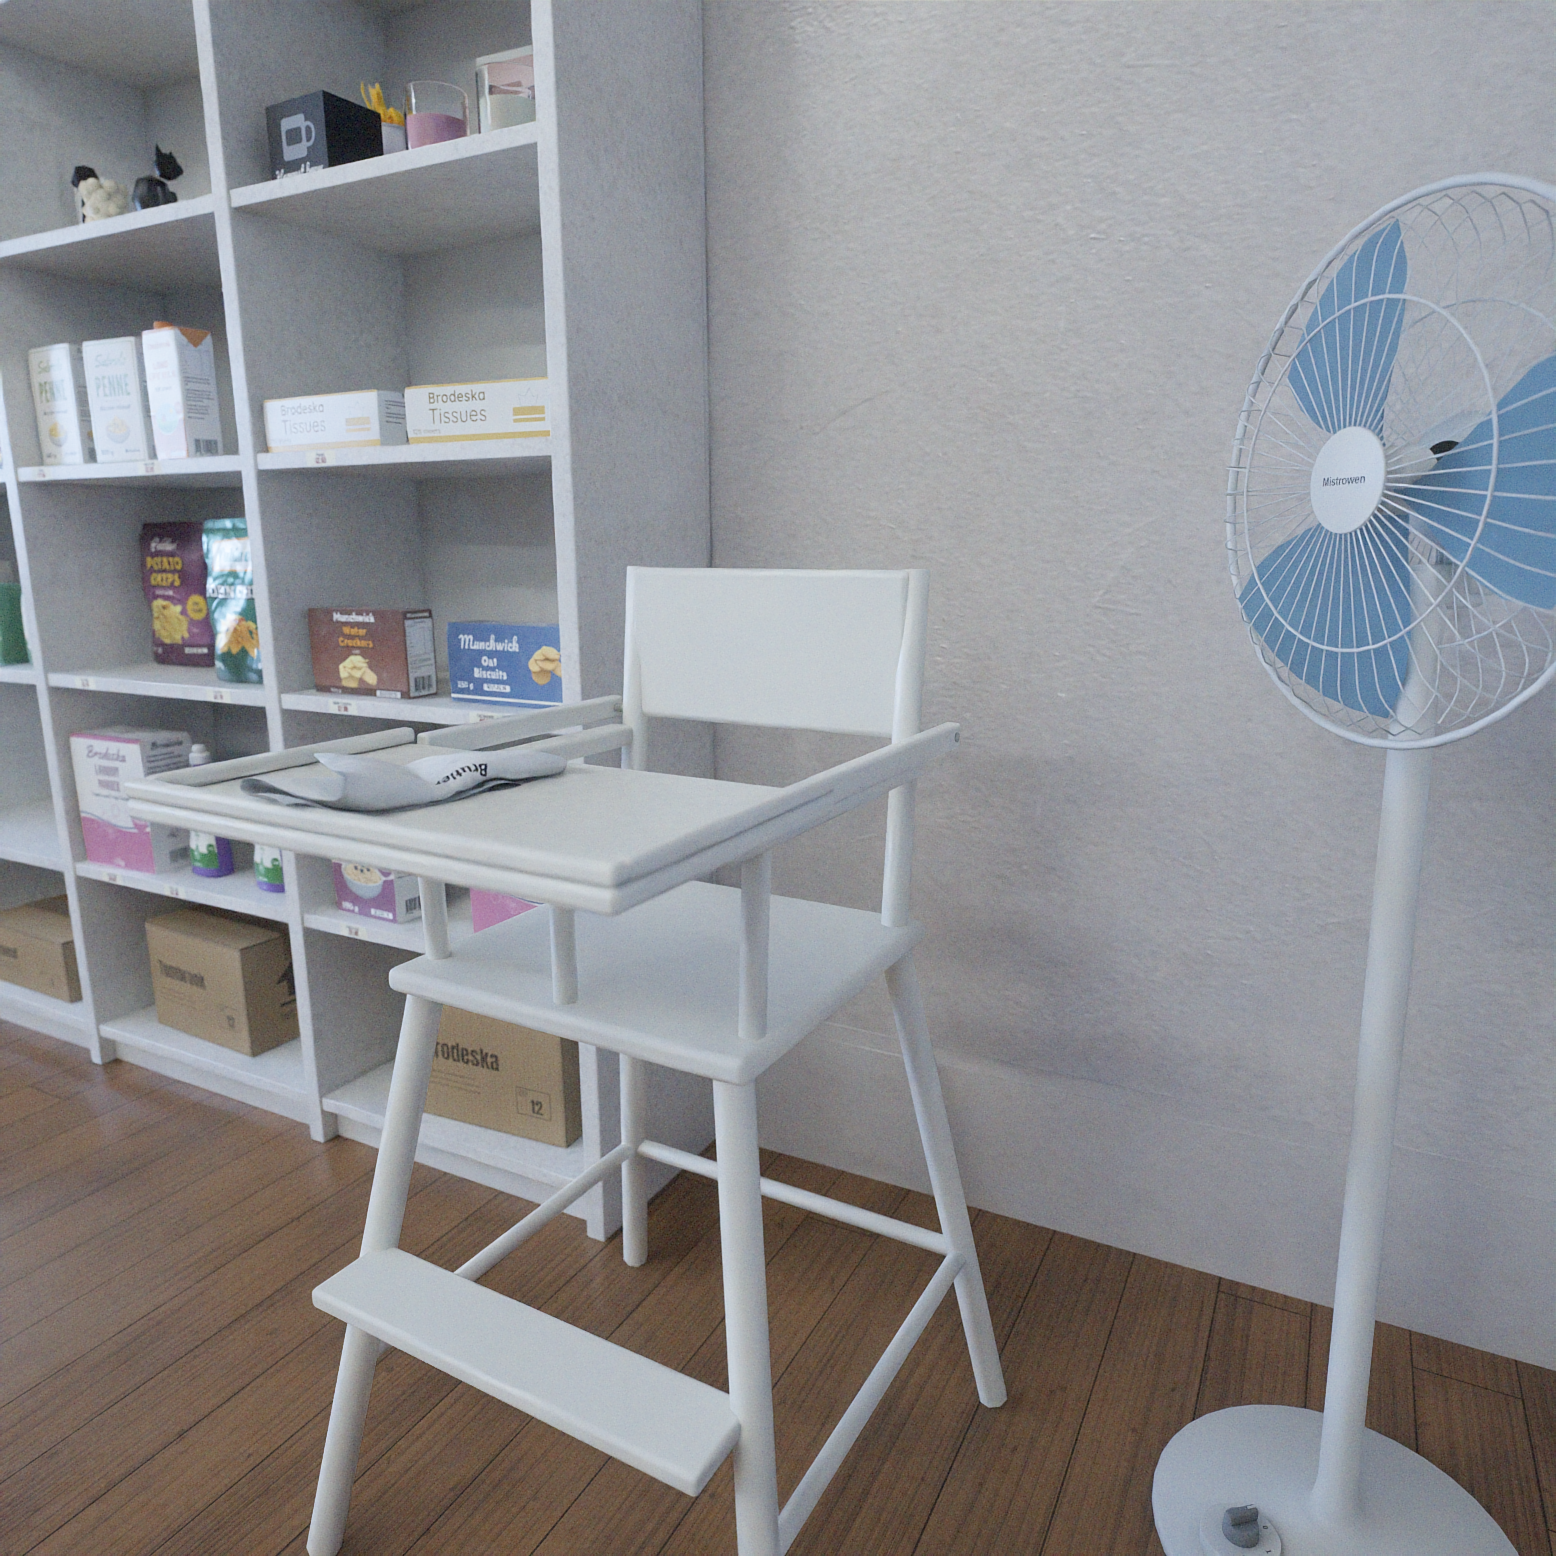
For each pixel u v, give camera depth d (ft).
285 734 5.347
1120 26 4.019
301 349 5.222
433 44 5.360
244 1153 5.710
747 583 3.605
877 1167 5.432
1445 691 3.943
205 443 5.512
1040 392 4.394
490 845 2.004
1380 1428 3.913
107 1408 4.033
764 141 4.726
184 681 5.783
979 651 4.715
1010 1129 5.053
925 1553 3.440
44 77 5.882
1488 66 3.555
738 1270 2.641
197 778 2.674
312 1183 5.440
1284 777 4.246
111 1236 5.033
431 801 2.483
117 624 6.509
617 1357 2.840
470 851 2.024
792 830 2.421
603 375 4.367
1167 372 4.166
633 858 1.918
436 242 5.416
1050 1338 4.361
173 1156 5.685
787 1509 2.807
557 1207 4.111
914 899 5.084
